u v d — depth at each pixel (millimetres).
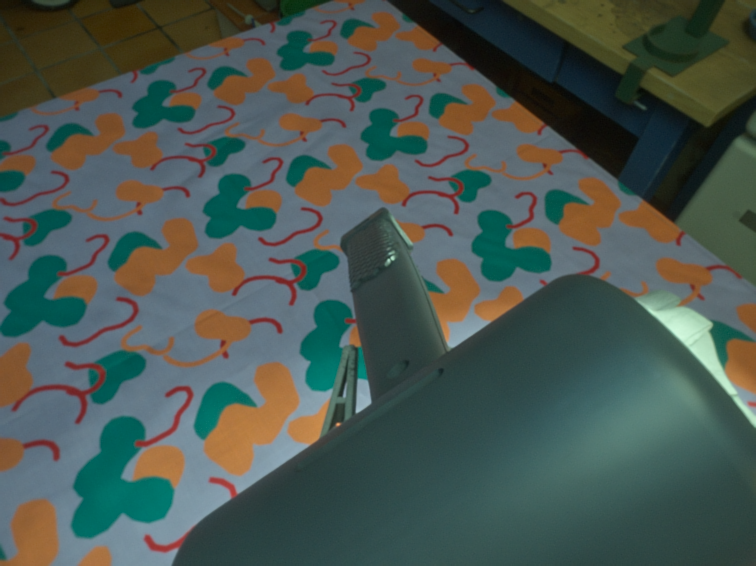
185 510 499
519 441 69
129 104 816
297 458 92
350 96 833
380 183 732
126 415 549
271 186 726
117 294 628
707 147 1499
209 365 580
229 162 750
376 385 140
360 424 88
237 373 575
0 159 748
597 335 72
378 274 230
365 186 728
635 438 65
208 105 817
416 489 72
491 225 693
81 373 573
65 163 745
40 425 542
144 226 685
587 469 66
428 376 86
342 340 599
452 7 1198
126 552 480
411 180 736
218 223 689
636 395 66
